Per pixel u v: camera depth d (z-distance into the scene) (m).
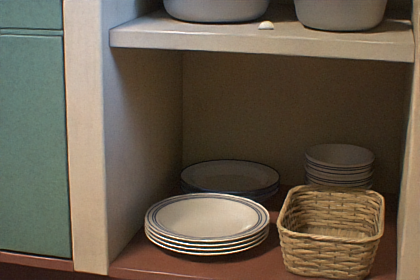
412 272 1.242
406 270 1.243
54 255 1.387
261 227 1.419
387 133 1.713
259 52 1.240
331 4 1.241
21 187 1.367
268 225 1.448
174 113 1.741
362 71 1.691
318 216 1.535
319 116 1.739
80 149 1.321
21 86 1.317
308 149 1.650
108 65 1.304
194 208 1.546
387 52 1.193
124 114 1.403
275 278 1.328
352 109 1.718
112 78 1.328
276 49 1.232
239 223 1.481
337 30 1.268
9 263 1.459
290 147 1.772
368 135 1.724
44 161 1.343
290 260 1.334
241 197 1.564
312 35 1.238
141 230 1.525
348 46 1.205
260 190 1.610
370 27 1.275
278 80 1.740
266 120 1.769
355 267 1.303
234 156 1.808
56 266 1.391
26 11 1.280
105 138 1.314
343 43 1.206
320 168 1.571
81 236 1.363
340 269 1.310
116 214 1.394
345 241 1.282
